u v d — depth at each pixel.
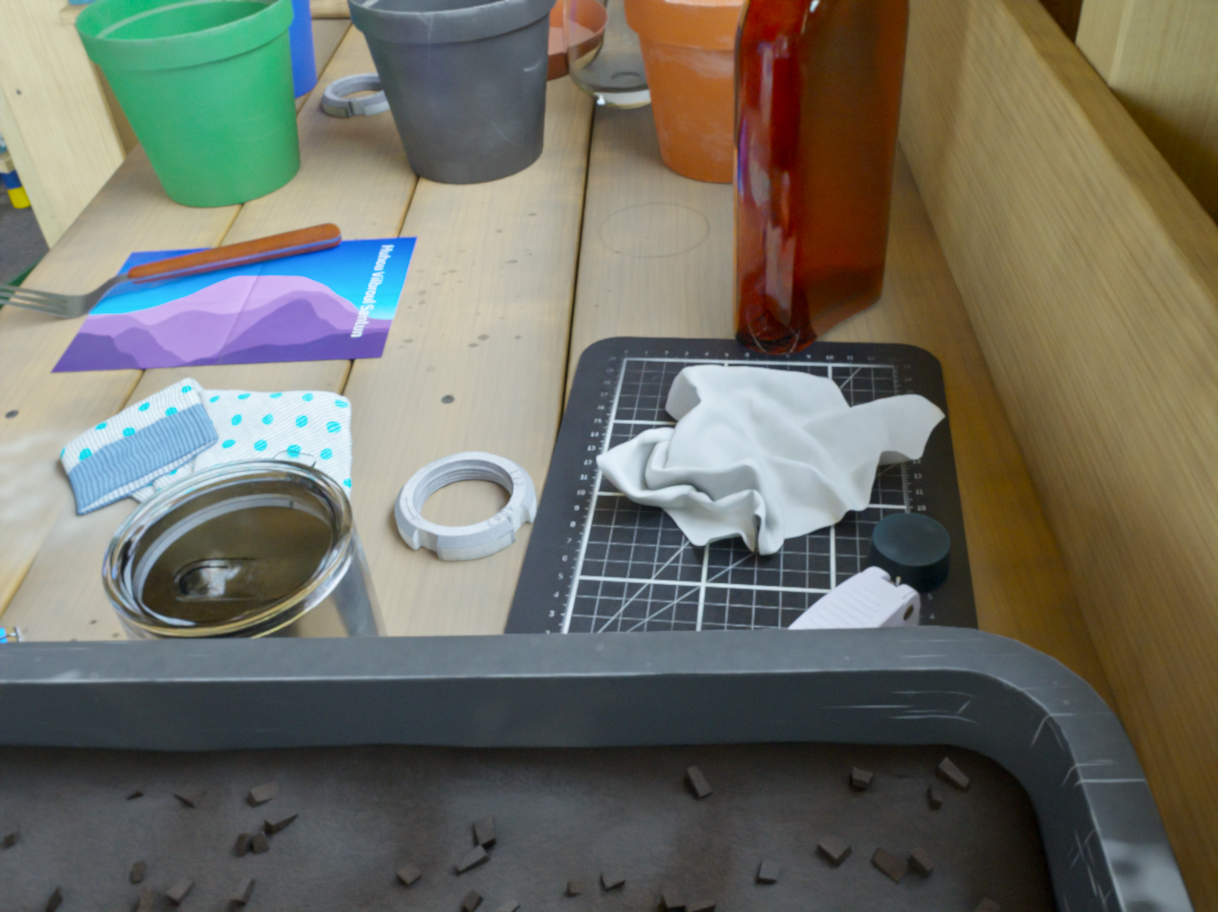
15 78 1.327
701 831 0.259
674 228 0.665
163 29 0.739
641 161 0.736
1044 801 0.253
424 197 0.717
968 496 0.472
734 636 0.273
